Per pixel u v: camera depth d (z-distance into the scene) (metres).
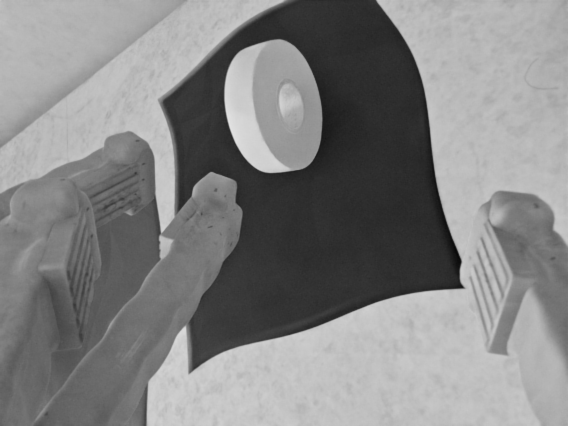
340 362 0.262
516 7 0.255
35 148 0.516
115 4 0.437
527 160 0.233
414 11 0.289
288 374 0.279
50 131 0.506
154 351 0.147
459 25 0.270
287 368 0.280
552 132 0.230
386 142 0.278
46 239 0.115
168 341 0.156
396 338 0.248
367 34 0.304
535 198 0.131
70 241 0.115
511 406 0.213
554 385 0.094
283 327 0.288
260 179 0.326
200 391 0.312
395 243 0.260
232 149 0.348
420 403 0.234
